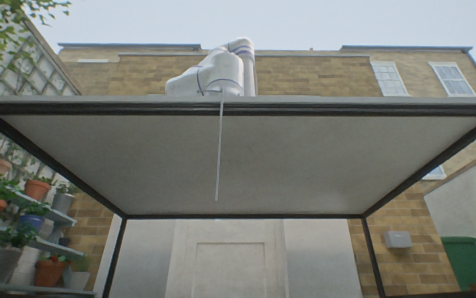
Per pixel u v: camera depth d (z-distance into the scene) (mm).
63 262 1487
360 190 1545
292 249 2049
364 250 2040
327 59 3260
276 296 2071
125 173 1329
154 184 1452
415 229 2133
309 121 959
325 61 3239
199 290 2099
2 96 863
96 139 1056
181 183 1443
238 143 1088
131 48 9747
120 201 1685
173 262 2088
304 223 2160
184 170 1304
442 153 1151
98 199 1563
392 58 9484
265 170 1308
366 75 3112
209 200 1680
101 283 1909
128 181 1415
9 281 1702
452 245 3537
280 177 1381
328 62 3230
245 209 1842
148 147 1112
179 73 3090
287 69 3151
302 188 1514
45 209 1609
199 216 1934
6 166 1469
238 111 859
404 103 874
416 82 8827
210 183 1445
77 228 2107
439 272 1962
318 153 1163
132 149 1125
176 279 2100
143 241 2070
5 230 1292
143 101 861
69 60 9211
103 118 938
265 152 1153
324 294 1886
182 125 977
